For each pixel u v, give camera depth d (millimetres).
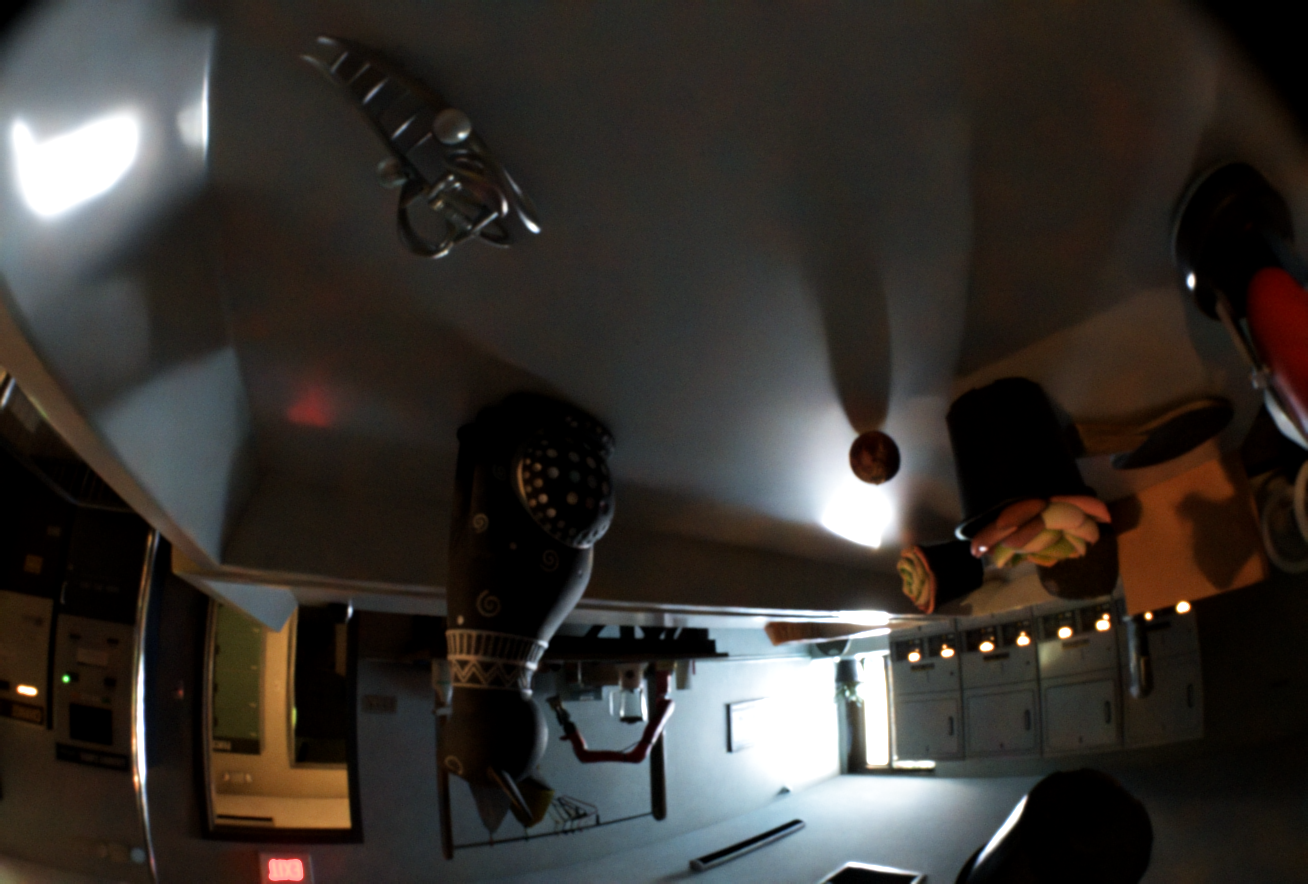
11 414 954
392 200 138
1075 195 103
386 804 2520
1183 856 1004
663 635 4078
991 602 1169
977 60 68
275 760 4039
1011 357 223
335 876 2190
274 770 4000
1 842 820
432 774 2743
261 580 423
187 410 187
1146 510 406
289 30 59
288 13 53
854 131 112
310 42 66
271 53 64
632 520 531
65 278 65
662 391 288
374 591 490
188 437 202
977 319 197
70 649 1314
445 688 1997
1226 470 271
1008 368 234
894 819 3276
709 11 76
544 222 161
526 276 190
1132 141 64
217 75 62
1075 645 2516
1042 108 74
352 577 416
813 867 2669
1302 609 1130
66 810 1250
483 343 233
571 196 149
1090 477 388
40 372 77
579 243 173
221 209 115
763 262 182
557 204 152
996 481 243
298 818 3424
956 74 77
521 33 82
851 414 310
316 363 227
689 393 290
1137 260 118
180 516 236
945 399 280
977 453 259
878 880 2247
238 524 347
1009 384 241
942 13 57
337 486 390
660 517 524
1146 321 153
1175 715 1715
